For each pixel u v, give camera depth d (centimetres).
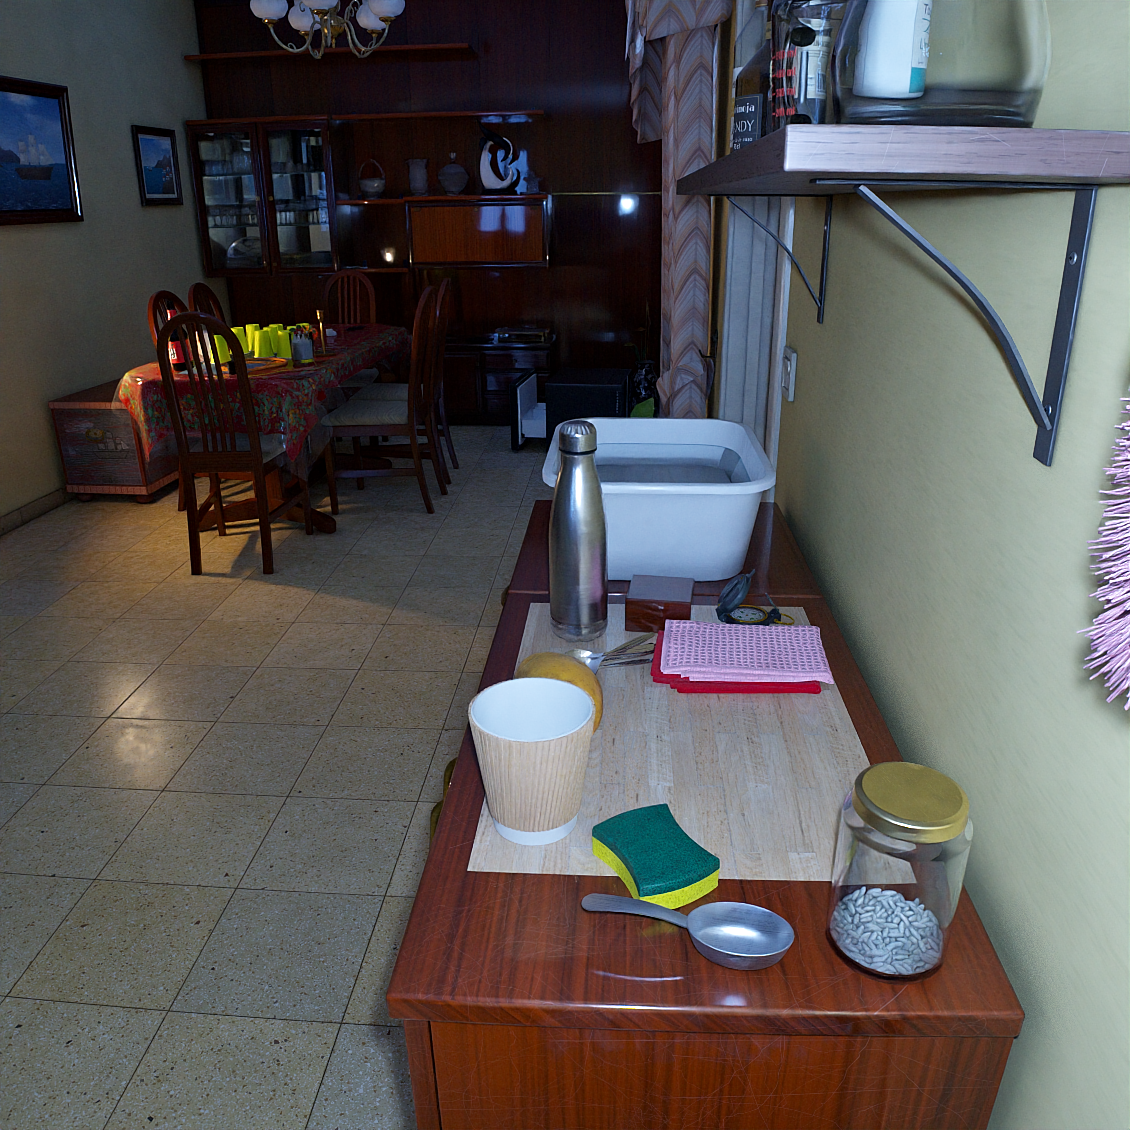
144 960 172.7
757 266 238.1
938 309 80.9
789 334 155.5
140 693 270.7
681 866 67.0
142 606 330.6
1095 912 51.8
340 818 215.0
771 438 166.8
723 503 118.5
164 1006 162.3
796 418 148.7
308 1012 161.8
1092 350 53.5
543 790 70.5
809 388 138.4
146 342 517.6
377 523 415.5
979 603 71.0
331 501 424.9
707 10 233.9
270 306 614.3
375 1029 158.4
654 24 236.8
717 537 121.1
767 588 122.6
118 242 485.0
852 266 112.1
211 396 347.7
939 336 80.7
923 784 59.1
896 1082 60.9
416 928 65.1
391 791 225.1
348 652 295.7
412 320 612.8
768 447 169.3
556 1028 60.5
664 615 108.5
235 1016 160.7
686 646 101.5
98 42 454.9
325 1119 141.7
